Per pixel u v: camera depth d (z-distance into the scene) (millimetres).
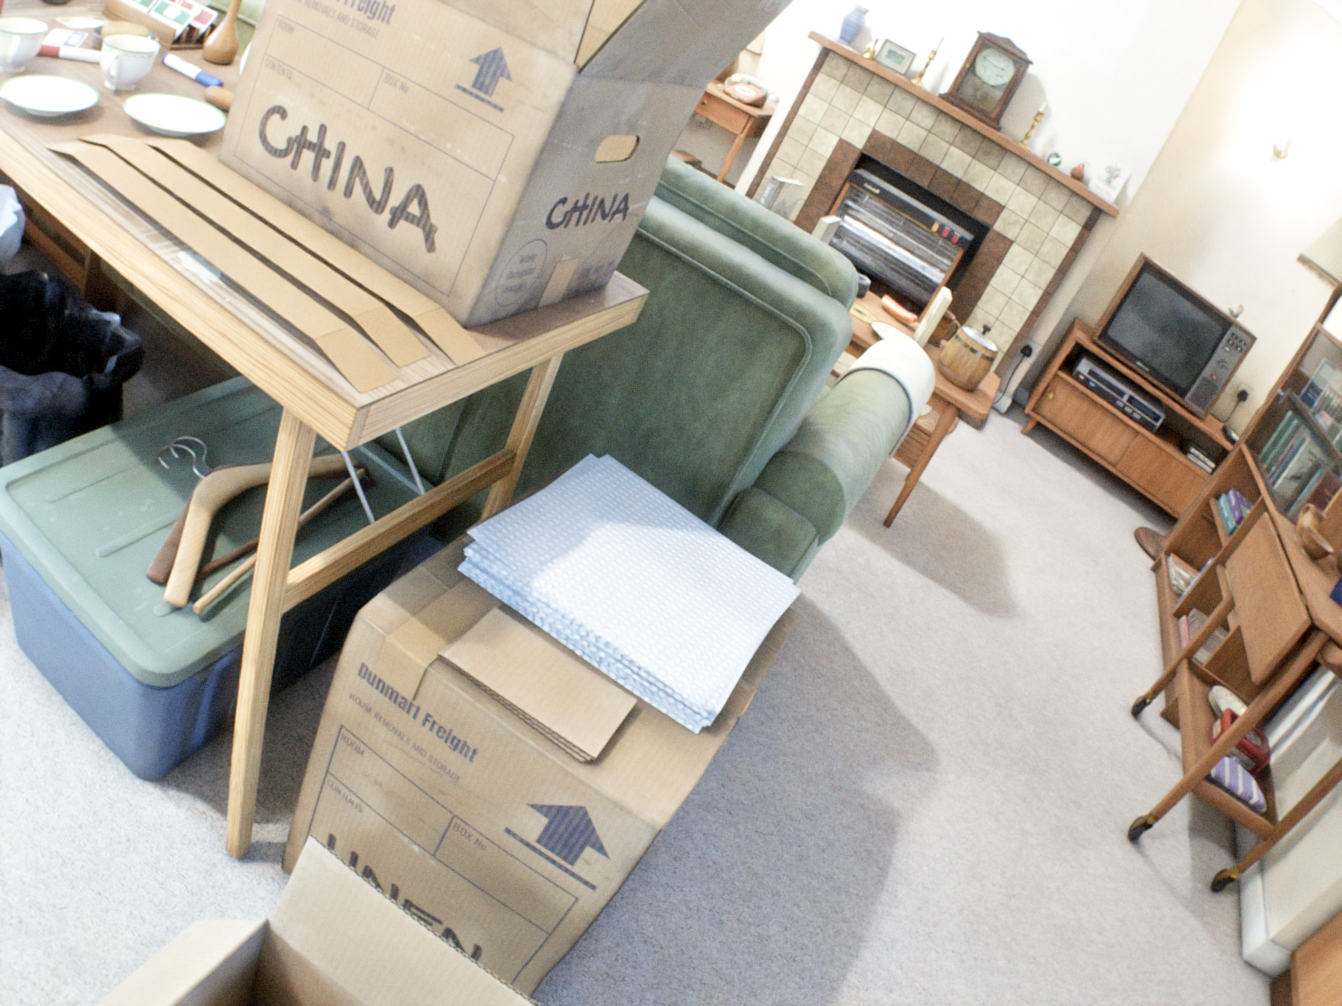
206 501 1200
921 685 2175
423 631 936
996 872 1743
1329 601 1788
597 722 924
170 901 1026
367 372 796
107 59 1016
